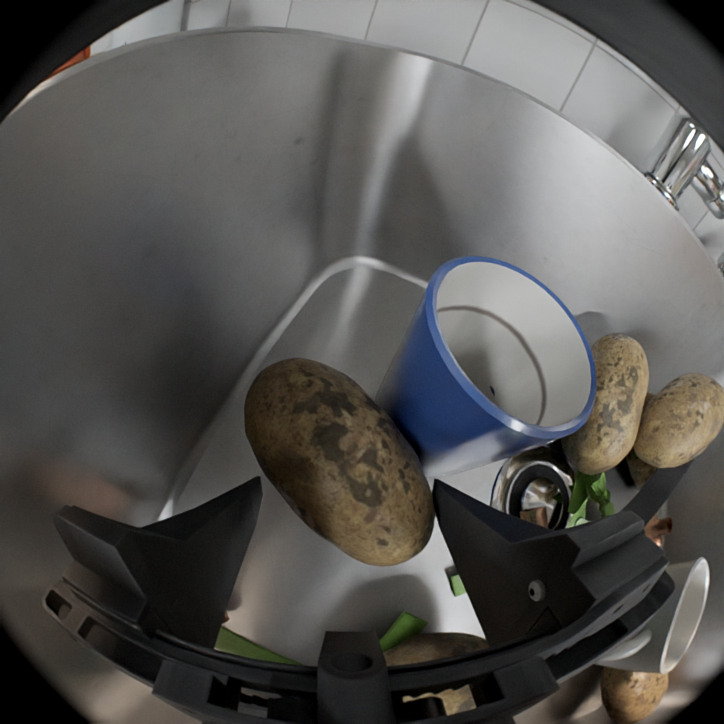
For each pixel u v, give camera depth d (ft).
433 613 0.381
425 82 0.380
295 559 0.392
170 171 0.189
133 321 0.231
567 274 0.591
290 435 0.306
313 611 0.349
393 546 0.283
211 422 0.464
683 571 0.200
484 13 0.323
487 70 0.496
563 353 0.385
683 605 0.186
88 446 0.196
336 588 0.380
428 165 0.532
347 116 0.415
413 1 0.344
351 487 0.287
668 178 0.331
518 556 0.191
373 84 0.377
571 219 0.490
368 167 0.545
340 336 0.632
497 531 0.228
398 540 0.286
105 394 0.215
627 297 0.546
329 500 0.285
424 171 0.546
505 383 0.522
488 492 0.525
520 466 0.565
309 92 0.296
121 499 0.259
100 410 0.210
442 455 0.376
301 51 0.217
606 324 0.631
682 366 0.569
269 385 0.344
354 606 0.368
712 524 0.337
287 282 0.567
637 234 0.426
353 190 0.583
